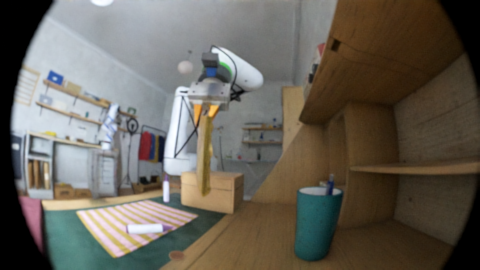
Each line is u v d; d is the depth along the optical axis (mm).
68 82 870
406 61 100
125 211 230
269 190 499
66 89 851
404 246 84
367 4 63
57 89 721
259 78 512
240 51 2179
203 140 282
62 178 882
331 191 157
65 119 1009
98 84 1634
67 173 1010
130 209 250
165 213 291
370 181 231
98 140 1768
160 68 2517
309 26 1033
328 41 150
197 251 171
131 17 1084
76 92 1076
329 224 148
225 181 383
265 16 1422
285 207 432
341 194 156
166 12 1215
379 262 87
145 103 3015
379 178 225
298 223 175
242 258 166
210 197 382
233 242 215
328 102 302
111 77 1913
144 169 3003
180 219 277
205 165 281
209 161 316
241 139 3075
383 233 153
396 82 155
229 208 368
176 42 1848
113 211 205
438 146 92
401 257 67
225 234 243
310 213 160
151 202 342
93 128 1646
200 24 1545
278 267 142
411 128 175
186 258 147
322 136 489
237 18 1477
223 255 171
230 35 1804
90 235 94
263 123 2891
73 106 1154
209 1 1172
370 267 87
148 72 2589
